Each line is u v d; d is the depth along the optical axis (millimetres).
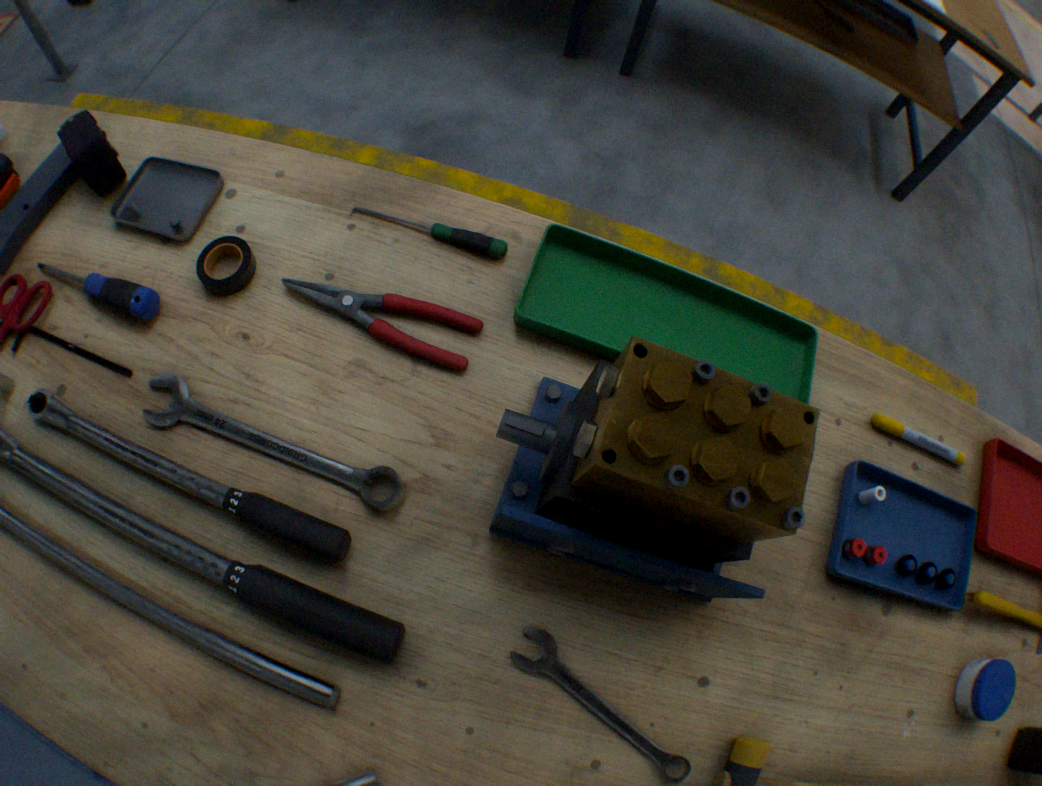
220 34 1822
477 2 1919
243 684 467
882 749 477
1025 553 543
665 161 1746
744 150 1794
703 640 505
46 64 1780
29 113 629
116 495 502
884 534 539
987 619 521
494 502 528
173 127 623
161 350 545
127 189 582
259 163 611
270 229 588
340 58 1794
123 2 1895
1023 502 561
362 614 462
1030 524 554
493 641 495
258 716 460
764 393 355
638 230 1662
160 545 466
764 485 330
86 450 511
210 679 465
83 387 528
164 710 451
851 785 451
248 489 515
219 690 463
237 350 550
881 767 471
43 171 567
